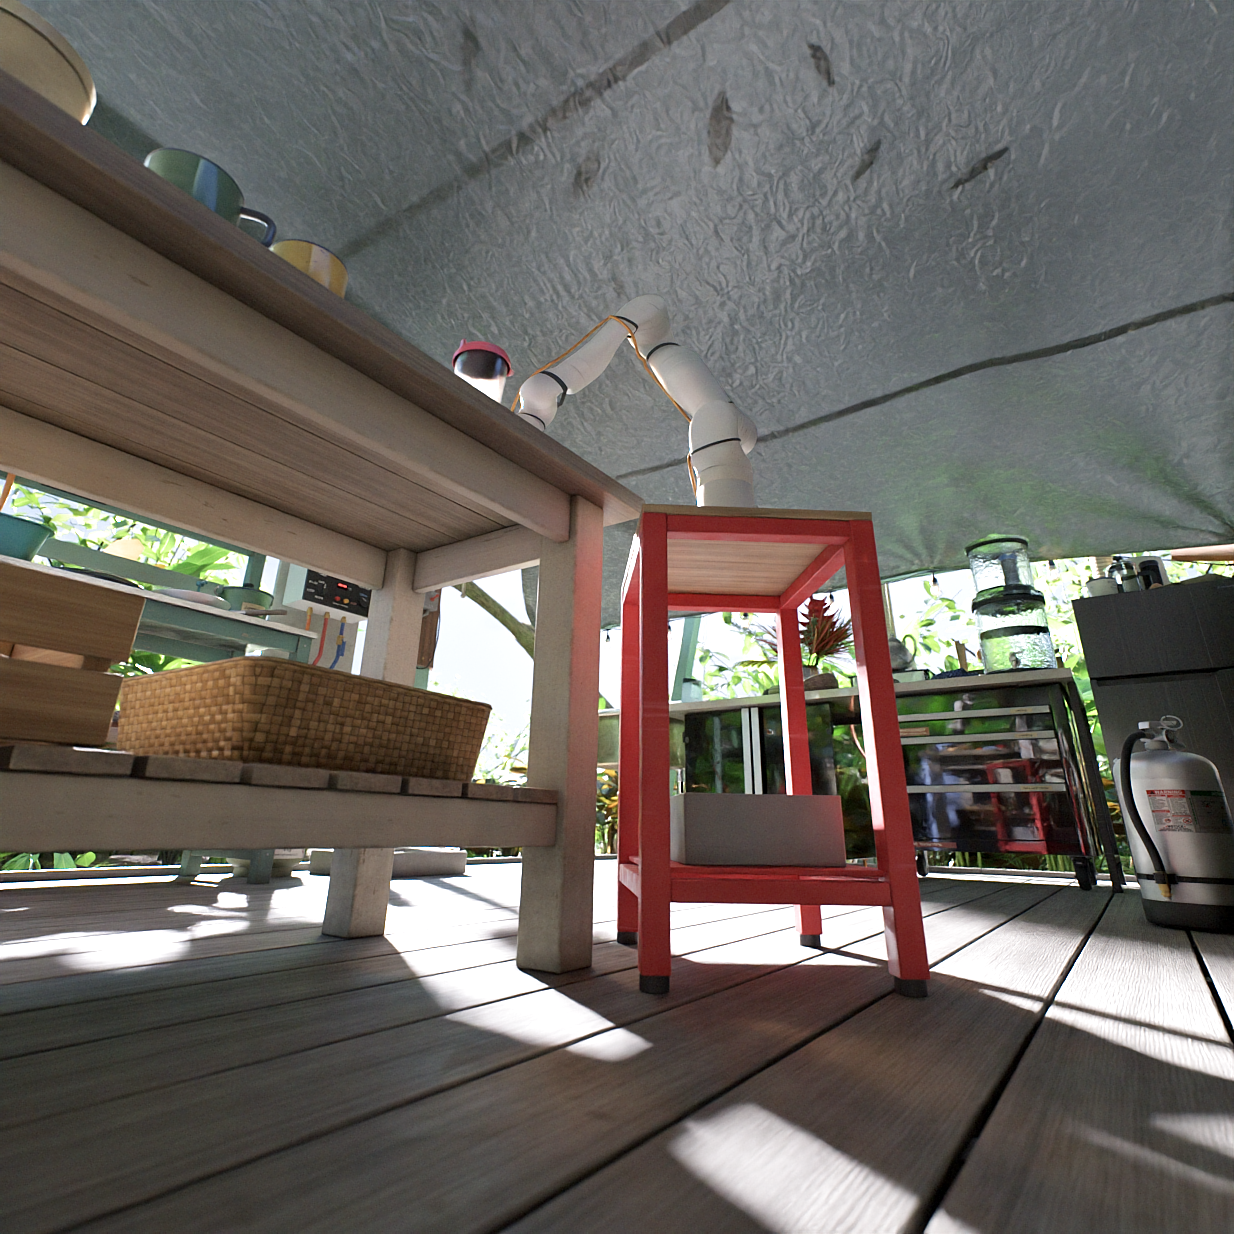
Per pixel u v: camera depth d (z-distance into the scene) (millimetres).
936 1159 394
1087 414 2763
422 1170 369
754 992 785
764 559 1141
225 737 706
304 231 2564
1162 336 2425
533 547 1166
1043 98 1866
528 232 2410
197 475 1061
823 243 2301
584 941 904
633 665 1253
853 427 3015
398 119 2145
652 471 3469
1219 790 1469
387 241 2539
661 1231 318
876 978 873
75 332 753
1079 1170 388
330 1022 633
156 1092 467
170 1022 625
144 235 625
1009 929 1354
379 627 1281
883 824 841
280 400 729
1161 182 2001
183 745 746
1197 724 2278
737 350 2725
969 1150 424
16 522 1728
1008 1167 388
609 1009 699
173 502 1034
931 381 2758
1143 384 2599
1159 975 940
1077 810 2428
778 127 2008
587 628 1044
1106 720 2417
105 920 1226
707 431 1213
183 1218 323
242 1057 537
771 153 2074
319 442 962
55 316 730
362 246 2581
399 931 1172
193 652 2344
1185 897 1412
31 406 891
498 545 1218
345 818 681
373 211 2440
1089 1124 449
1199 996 823
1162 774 1490
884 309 2495
